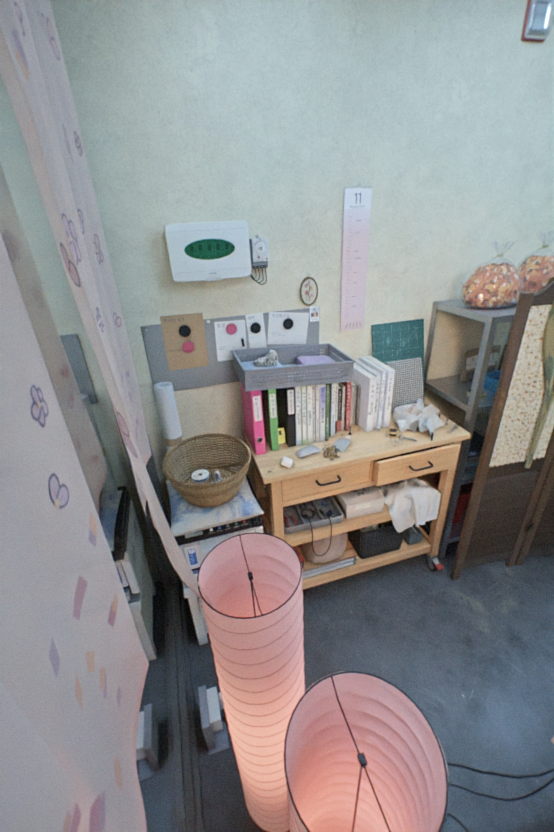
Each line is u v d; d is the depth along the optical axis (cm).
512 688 160.2
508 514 193.2
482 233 180.7
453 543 232.4
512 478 181.3
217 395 177.7
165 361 162.8
